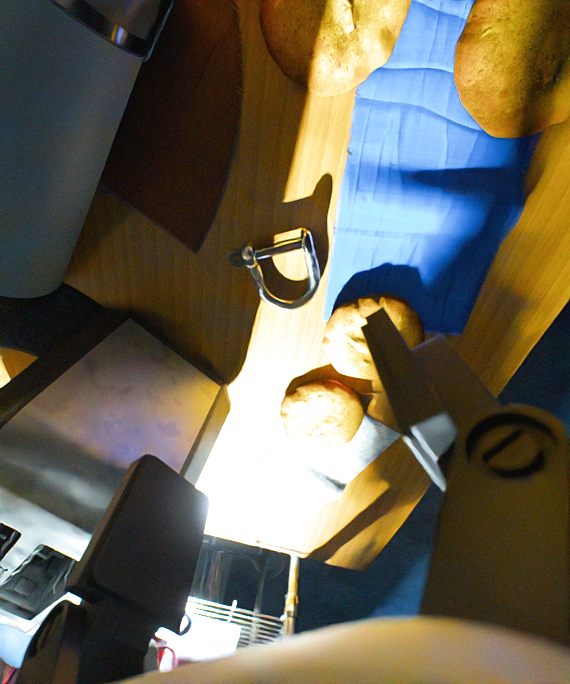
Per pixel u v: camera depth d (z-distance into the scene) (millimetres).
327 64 197
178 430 258
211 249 278
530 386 1208
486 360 302
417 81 207
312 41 193
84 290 312
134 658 77
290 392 337
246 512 466
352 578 2040
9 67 155
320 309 295
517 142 217
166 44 212
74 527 196
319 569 2031
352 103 217
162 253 285
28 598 289
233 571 2167
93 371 237
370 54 193
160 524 96
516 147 218
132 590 81
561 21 176
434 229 246
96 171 214
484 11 180
